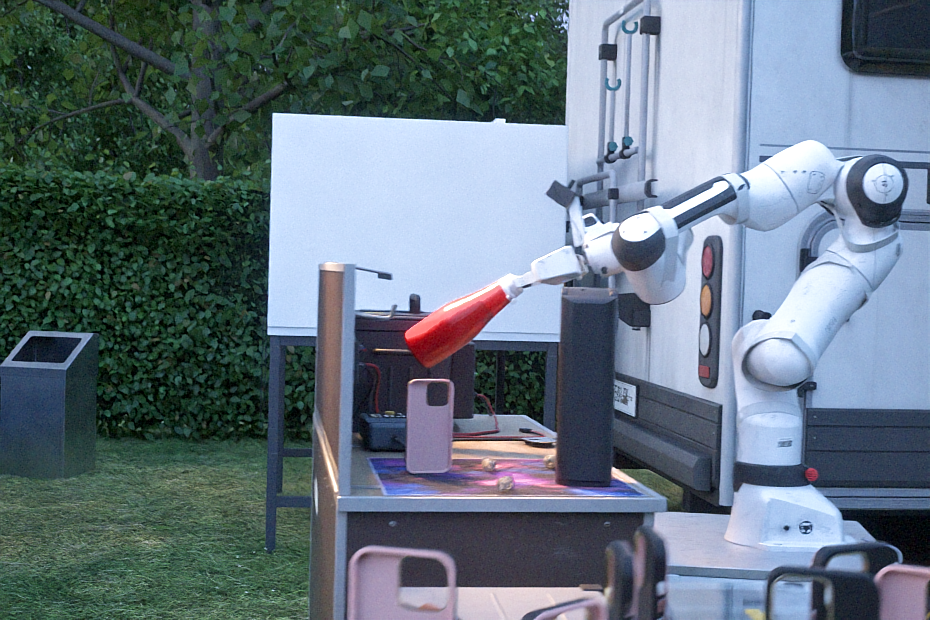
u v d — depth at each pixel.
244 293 7.546
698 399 4.131
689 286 4.284
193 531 5.217
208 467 6.814
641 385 4.752
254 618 3.944
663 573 0.992
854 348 3.944
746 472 2.288
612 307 2.032
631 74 5.046
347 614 1.914
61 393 6.339
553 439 2.539
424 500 1.907
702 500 4.550
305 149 4.793
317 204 4.805
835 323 2.269
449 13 10.177
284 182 4.788
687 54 4.364
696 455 4.004
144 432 7.552
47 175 7.343
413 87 10.156
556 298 4.922
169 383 7.480
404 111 10.408
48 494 5.951
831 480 3.928
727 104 3.967
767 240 3.902
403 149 4.835
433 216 4.857
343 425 1.906
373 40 18.568
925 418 3.967
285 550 4.820
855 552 0.983
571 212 2.385
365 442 2.430
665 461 4.243
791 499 2.263
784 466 2.269
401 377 2.643
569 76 6.106
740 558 2.173
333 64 10.611
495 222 4.885
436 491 1.961
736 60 3.876
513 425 2.847
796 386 2.255
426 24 9.746
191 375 7.486
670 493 6.518
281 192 4.788
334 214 4.814
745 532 2.281
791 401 2.324
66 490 6.077
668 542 2.286
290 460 7.156
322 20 10.211
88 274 7.366
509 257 4.895
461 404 2.674
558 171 4.905
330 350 2.296
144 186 7.454
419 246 4.855
